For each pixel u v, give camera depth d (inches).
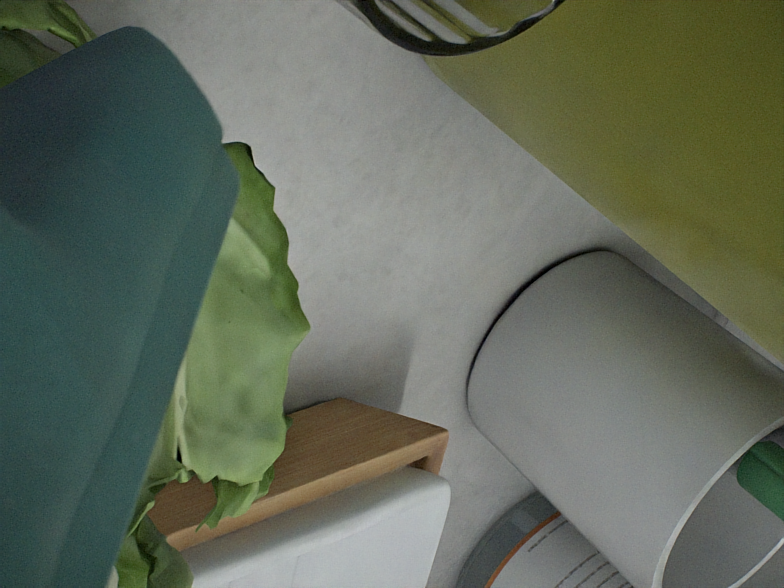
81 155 3.19
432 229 18.49
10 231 2.60
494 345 20.21
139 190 3.25
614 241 21.11
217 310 11.50
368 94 16.53
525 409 19.87
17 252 2.59
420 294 19.06
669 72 13.13
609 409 19.10
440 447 18.36
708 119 12.91
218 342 11.46
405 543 18.49
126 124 3.38
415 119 17.21
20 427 2.36
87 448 2.52
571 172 14.94
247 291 11.66
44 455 2.38
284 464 17.45
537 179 19.24
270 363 11.70
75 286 2.72
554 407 19.55
